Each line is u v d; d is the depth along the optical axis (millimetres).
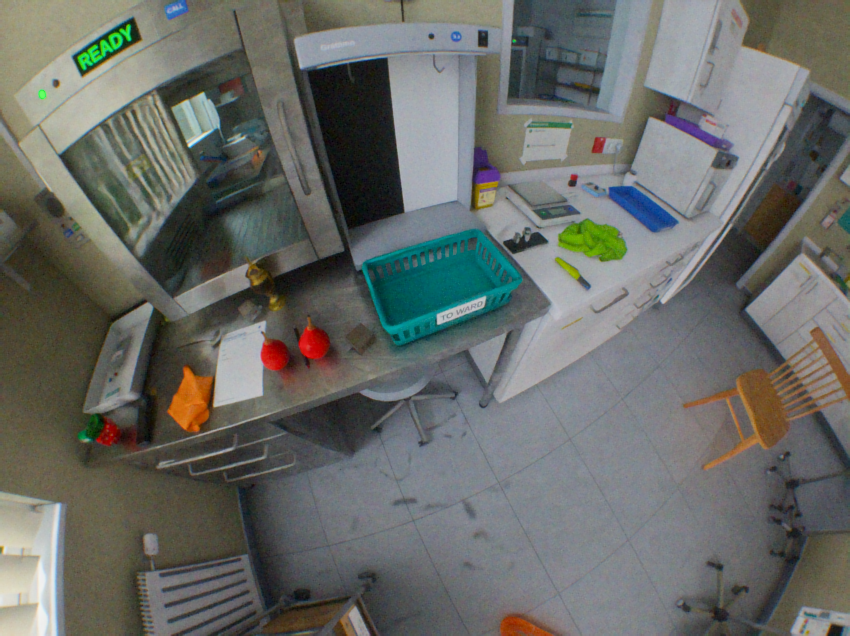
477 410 1313
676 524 760
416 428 1265
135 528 340
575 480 1033
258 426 506
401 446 1208
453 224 758
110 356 502
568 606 637
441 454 1178
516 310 593
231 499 869
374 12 387
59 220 270
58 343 313
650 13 461
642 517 839
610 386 1326
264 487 1031
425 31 308
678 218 874
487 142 810
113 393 431
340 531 930
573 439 1168
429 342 550
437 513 997
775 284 1120
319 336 483
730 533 609
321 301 631
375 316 597
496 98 686
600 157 1042
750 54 368
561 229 790
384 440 1227
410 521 974
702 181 736
